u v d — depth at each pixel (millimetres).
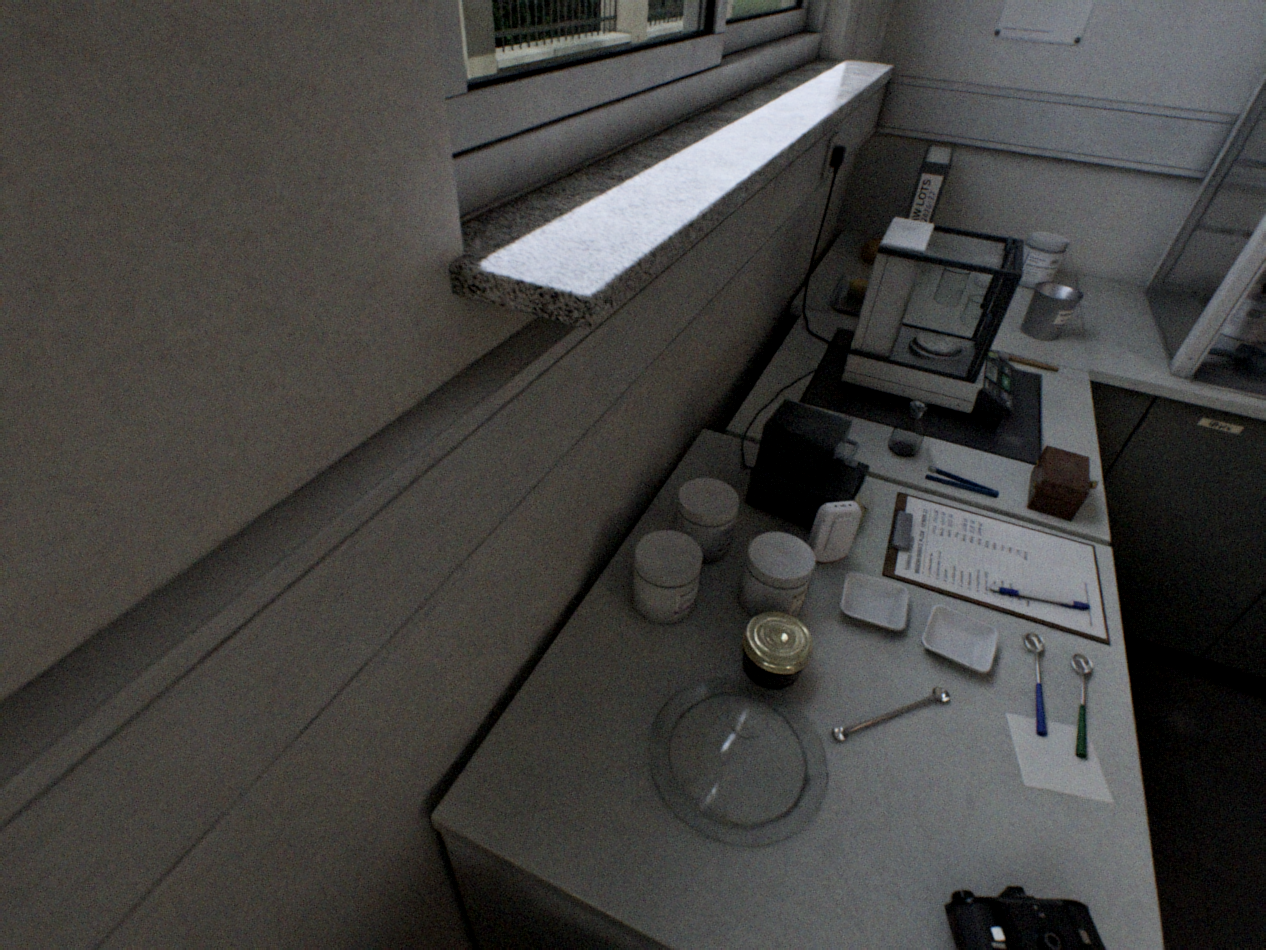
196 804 379
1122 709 871
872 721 831
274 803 512
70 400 297
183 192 313
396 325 471
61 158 267
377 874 702
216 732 376
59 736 299
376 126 402
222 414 368
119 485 329
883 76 1383
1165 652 2060
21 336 274
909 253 1254
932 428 1365
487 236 546
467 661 738
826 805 755
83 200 278
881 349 1399
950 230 1380
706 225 644
